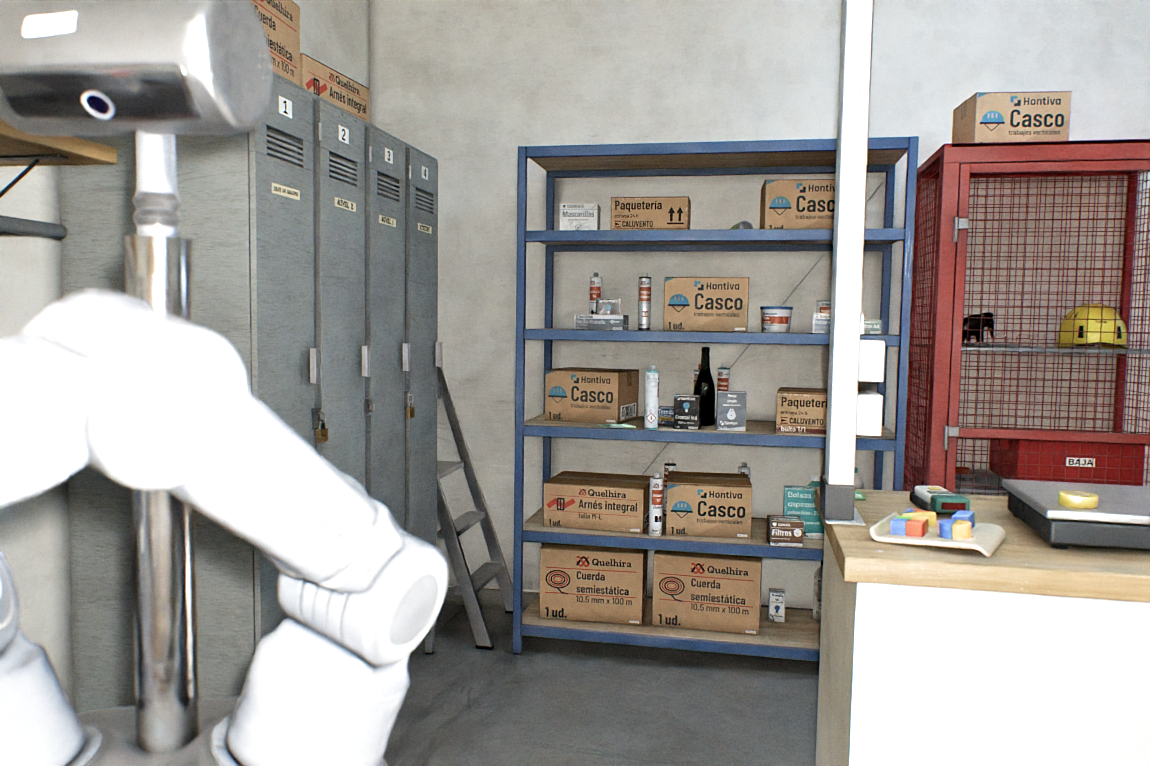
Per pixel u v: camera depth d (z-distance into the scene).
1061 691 1.323
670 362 3.619
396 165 2.767
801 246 3.429
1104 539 1.417
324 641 0.746
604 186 3.622
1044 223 3.271
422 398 3.050
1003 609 1.331
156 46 0.652
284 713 0.712
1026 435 2.842
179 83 0.658
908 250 2.920
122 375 0.446
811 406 3.110
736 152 3.025
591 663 3.224
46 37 0.661
